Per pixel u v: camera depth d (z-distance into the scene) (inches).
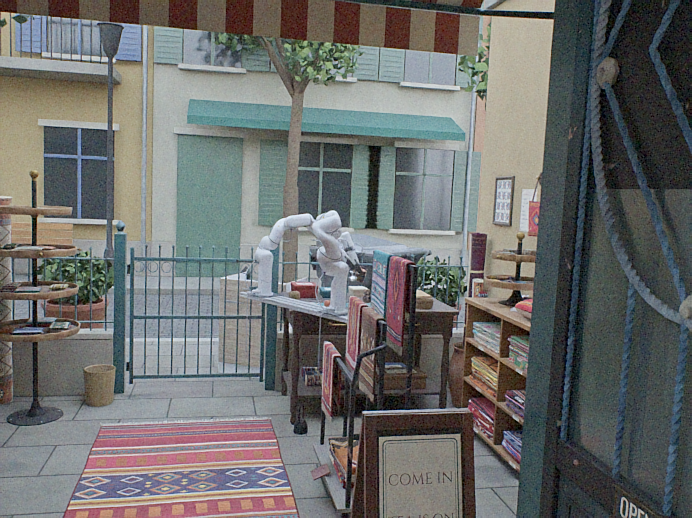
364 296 172.85
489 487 132.39
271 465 137.98
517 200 177.01
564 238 63.94
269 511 118.17
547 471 66.14
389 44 111.81
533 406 72.96
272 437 153.65
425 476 84.58
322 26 109.13
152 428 156.04
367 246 213.76
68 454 139.52
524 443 74.86
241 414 168.96
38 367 175.18
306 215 169.89
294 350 161.10
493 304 154.59
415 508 83.77
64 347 175.99
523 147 174.24
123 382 181.54
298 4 107.92
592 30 60.45
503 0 187.34
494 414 146.21
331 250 145.63
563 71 68.24
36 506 116.68
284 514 117.31
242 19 106.34
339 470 121.29
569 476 62.19
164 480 128.77
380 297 127.45
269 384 190.27
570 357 63.10
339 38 109.93
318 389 169.77
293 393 162.16
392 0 110.54
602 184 58.45
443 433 85.84
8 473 129.28
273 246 170.29
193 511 116.96
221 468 135.43
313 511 119.26
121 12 102.44
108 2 101.89
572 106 63.04
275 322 188.59
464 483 85.48
